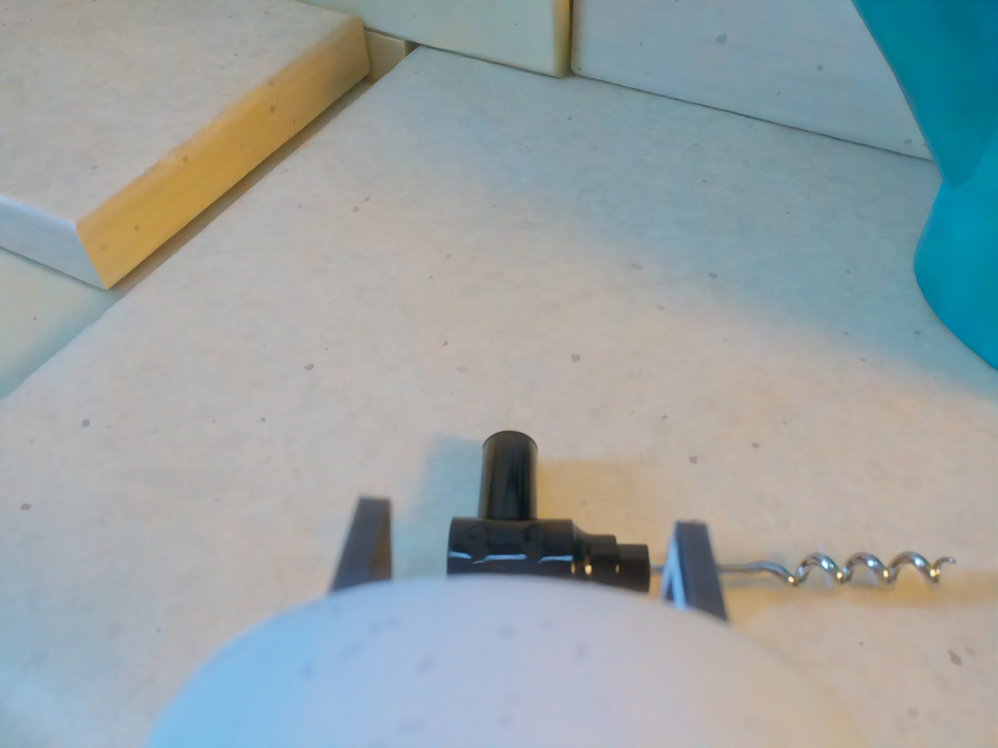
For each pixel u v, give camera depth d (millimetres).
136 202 312
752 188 317
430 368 260
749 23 320
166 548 220
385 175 328
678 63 345
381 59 409
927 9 221
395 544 220
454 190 320
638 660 68
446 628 70
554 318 274
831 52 313
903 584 209
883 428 241
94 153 321
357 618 73
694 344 264
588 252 295
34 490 233
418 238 302
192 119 335
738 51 329
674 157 331
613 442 240
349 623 73
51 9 402
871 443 238
